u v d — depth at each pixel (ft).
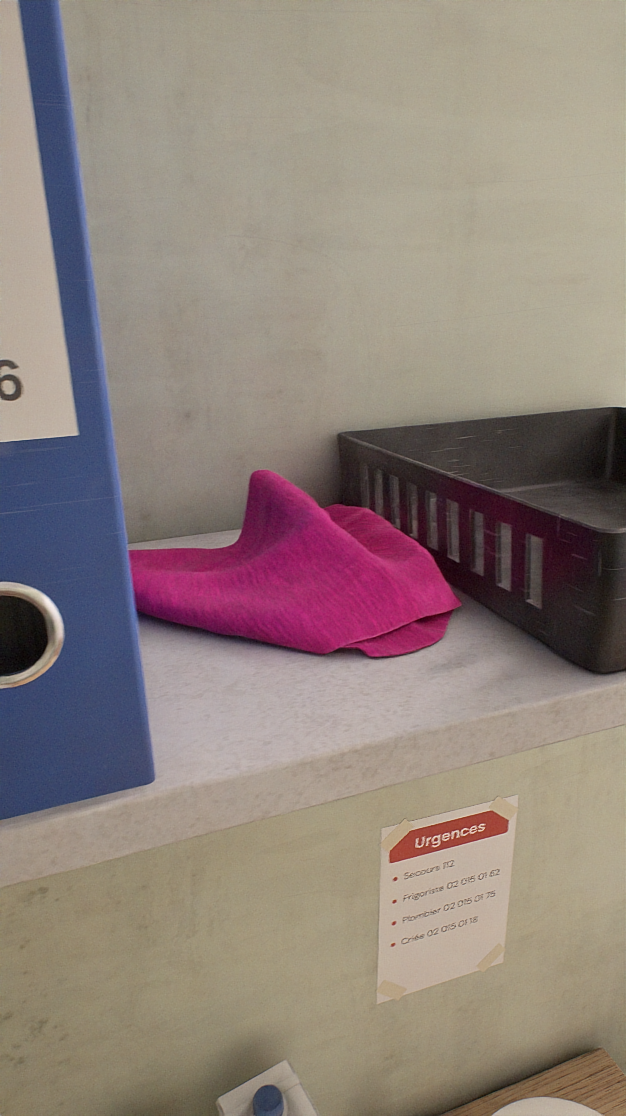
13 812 0.767
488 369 1.893
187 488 1.714
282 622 1.122
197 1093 2.264
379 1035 2.468
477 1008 2.601
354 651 1.112
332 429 1.795
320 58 1.549
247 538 1.525
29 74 0.592
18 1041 1.990
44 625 0.945
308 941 2.241
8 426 0.660
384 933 2.339
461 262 1.785
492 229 1.788
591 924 2.684
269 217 1.605
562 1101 2.606
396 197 1.687
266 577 1.254
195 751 0.872
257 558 1.300
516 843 2.429
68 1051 2.055
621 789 2.529
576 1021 2.821
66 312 0.651
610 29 1.745
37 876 0.777
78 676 0.749
